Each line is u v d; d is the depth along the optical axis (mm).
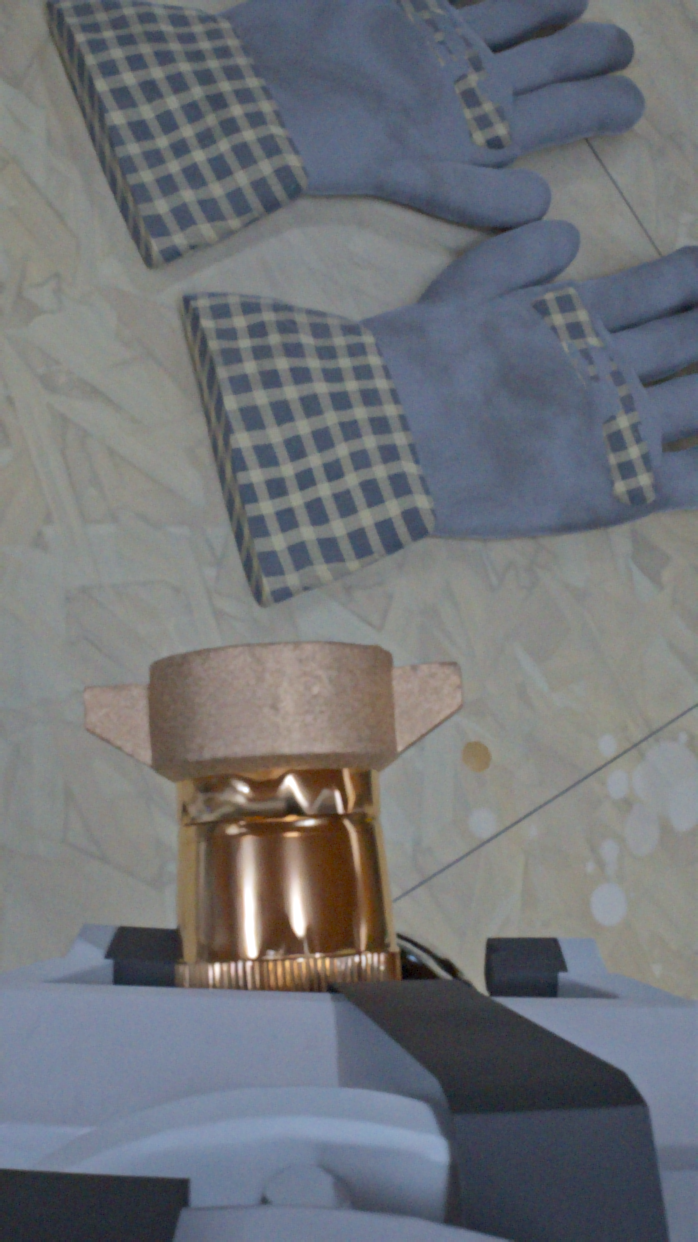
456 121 669
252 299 620
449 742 611
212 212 625
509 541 644
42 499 588
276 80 648
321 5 664
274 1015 165
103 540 591
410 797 599
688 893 624
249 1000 169
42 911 544
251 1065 153
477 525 620
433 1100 146
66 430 599
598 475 639
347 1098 114
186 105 630
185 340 625
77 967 202
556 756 623
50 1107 142
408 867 591
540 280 667
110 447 602
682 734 644
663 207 722
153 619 588
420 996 163
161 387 616
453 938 588
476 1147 109
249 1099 114
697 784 639
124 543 593
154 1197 84
